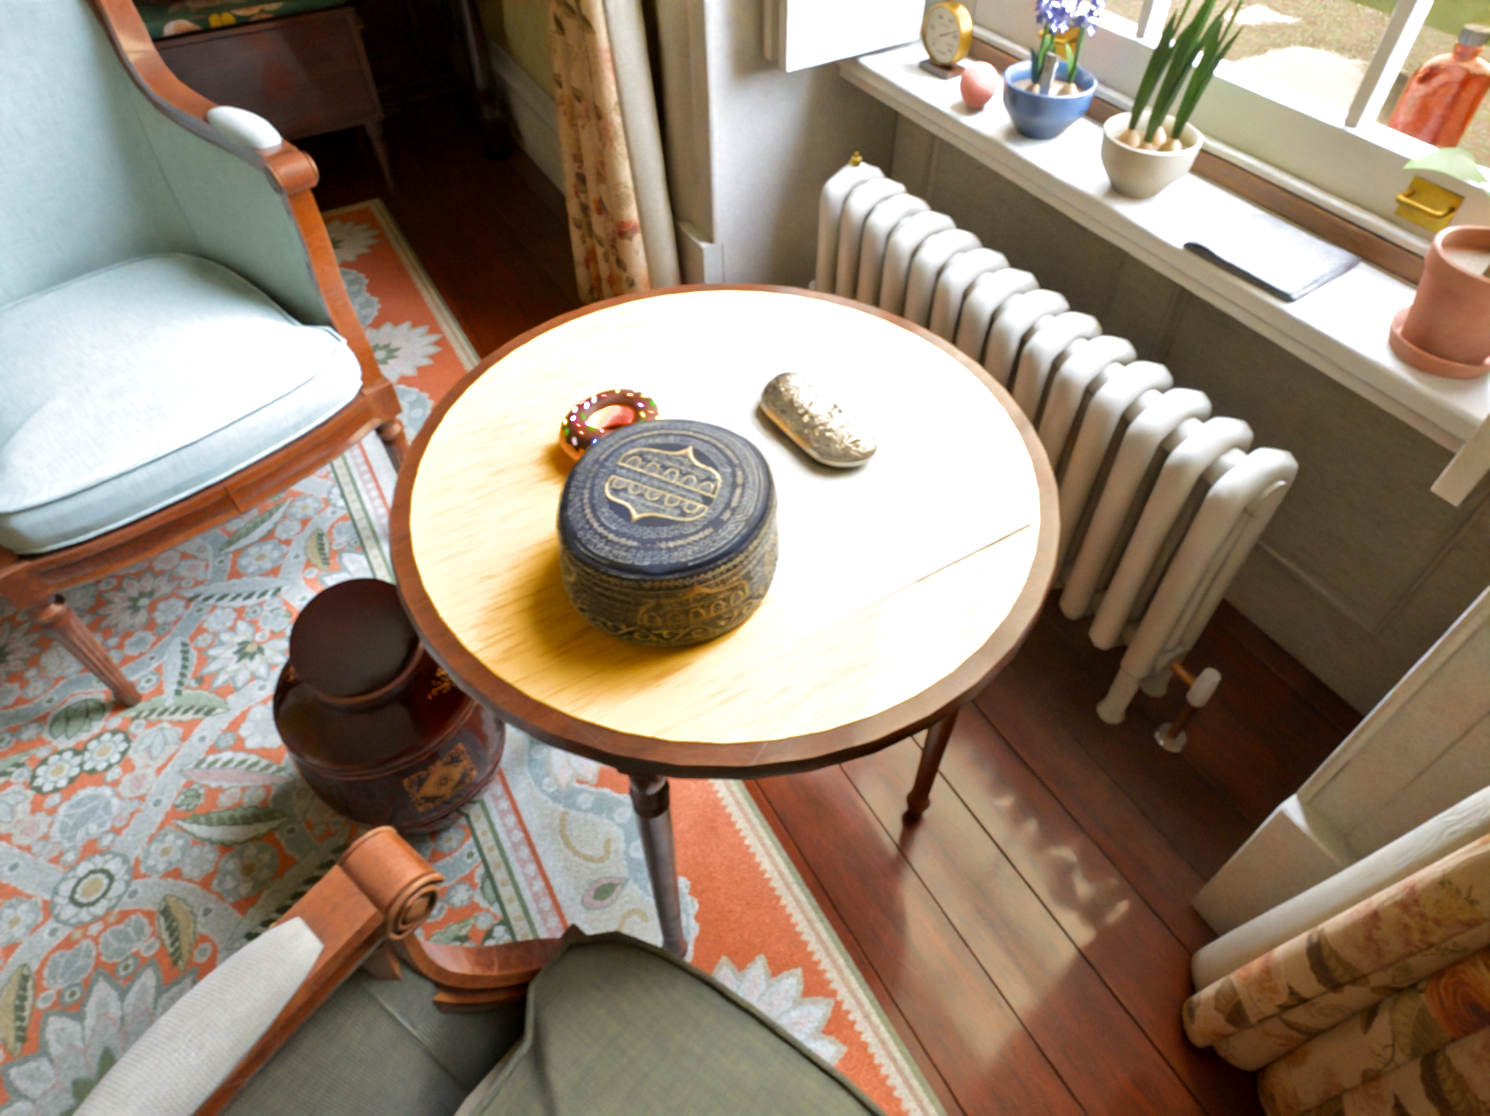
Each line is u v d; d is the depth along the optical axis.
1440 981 0.744
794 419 0.883
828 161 1.764
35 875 1.202
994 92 1.387
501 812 1.258
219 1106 0.500
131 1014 1.088
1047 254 1.579
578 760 1.311
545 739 0.681
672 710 0.689
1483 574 1.125
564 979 0.730
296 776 1.297
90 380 1.217
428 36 2.616
